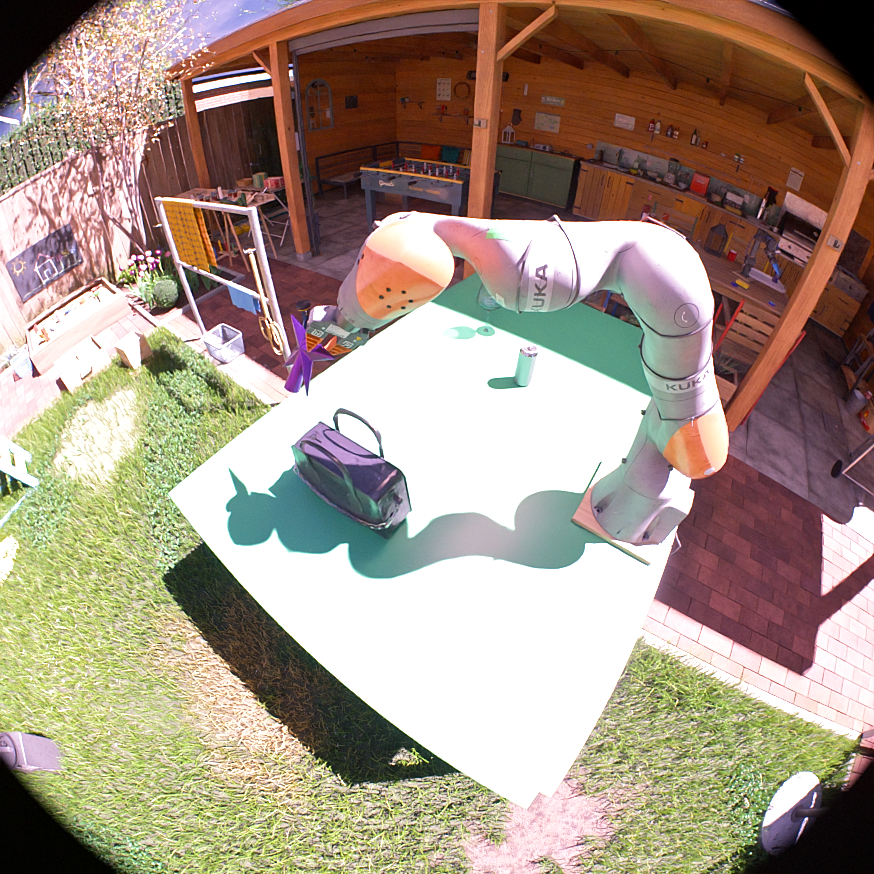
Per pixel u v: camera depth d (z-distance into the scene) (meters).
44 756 0.706
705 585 1.609
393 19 1.734
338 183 5.364
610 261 0.515
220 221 4.679
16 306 2.713
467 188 3.118
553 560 0.964
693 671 1.325
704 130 3.557
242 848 0.809
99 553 1.574
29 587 1.333
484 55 1.609
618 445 1.232
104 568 1.497
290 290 3.389
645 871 0.731
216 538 0.967
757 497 1.948
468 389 1.391
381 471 0.909
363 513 0.943
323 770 1.039
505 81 4.554
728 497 1.955
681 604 1.550
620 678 1.248
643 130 4.088
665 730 1.130
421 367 1.467
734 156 3.459
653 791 0.991
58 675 1.104
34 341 2.787
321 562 0.945
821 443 2.266
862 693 0.989
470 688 0.751
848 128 1.350
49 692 0.988
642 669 1.362
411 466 1.159
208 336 2.893
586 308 1.828
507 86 4.699
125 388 2.474
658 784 0.980
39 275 2.828
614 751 1.137
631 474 0.901
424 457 1.183
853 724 0.888
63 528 1.653
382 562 0.954
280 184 3.695
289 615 0.845
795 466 2.109
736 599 1.535
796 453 2.191
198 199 3.661
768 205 3.591
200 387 2.371
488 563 0.959
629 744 1.132
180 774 0.939
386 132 6.138
